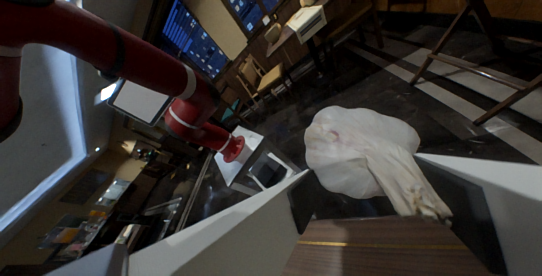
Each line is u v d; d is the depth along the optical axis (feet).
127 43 0.652
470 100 2.015
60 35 0.457
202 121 1.609
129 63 0.685
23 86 4.741
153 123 1.731
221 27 6.352
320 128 0.208
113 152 16.706
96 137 11.535
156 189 17.362
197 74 1.201
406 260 0.365
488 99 1.875
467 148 1.781
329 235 0.523
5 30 0.364
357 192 0.192
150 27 6.387
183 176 11.495
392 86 3.088
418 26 3.509
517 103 1.653
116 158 16.741
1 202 7.458
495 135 1.659
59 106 6.884
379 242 0.421
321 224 0.563
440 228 0.354
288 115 5.500
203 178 8.010
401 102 2.751
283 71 4.931
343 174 0.185
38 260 10.214
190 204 7.184
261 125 6.685
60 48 0.498
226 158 2.347
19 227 9.619
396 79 3.114
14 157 6.388
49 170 9.917
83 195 13.470
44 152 8.157
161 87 0.929
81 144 11.701
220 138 2.093
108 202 21.088
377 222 0.450
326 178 0.212
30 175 8.335
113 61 0.632
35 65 4.641
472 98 2.010
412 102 2.603
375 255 0.411
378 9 4.782
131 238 2.696
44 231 10.934
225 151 2.230
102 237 6.254
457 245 0.321
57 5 0.440
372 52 4.195
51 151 8.704
